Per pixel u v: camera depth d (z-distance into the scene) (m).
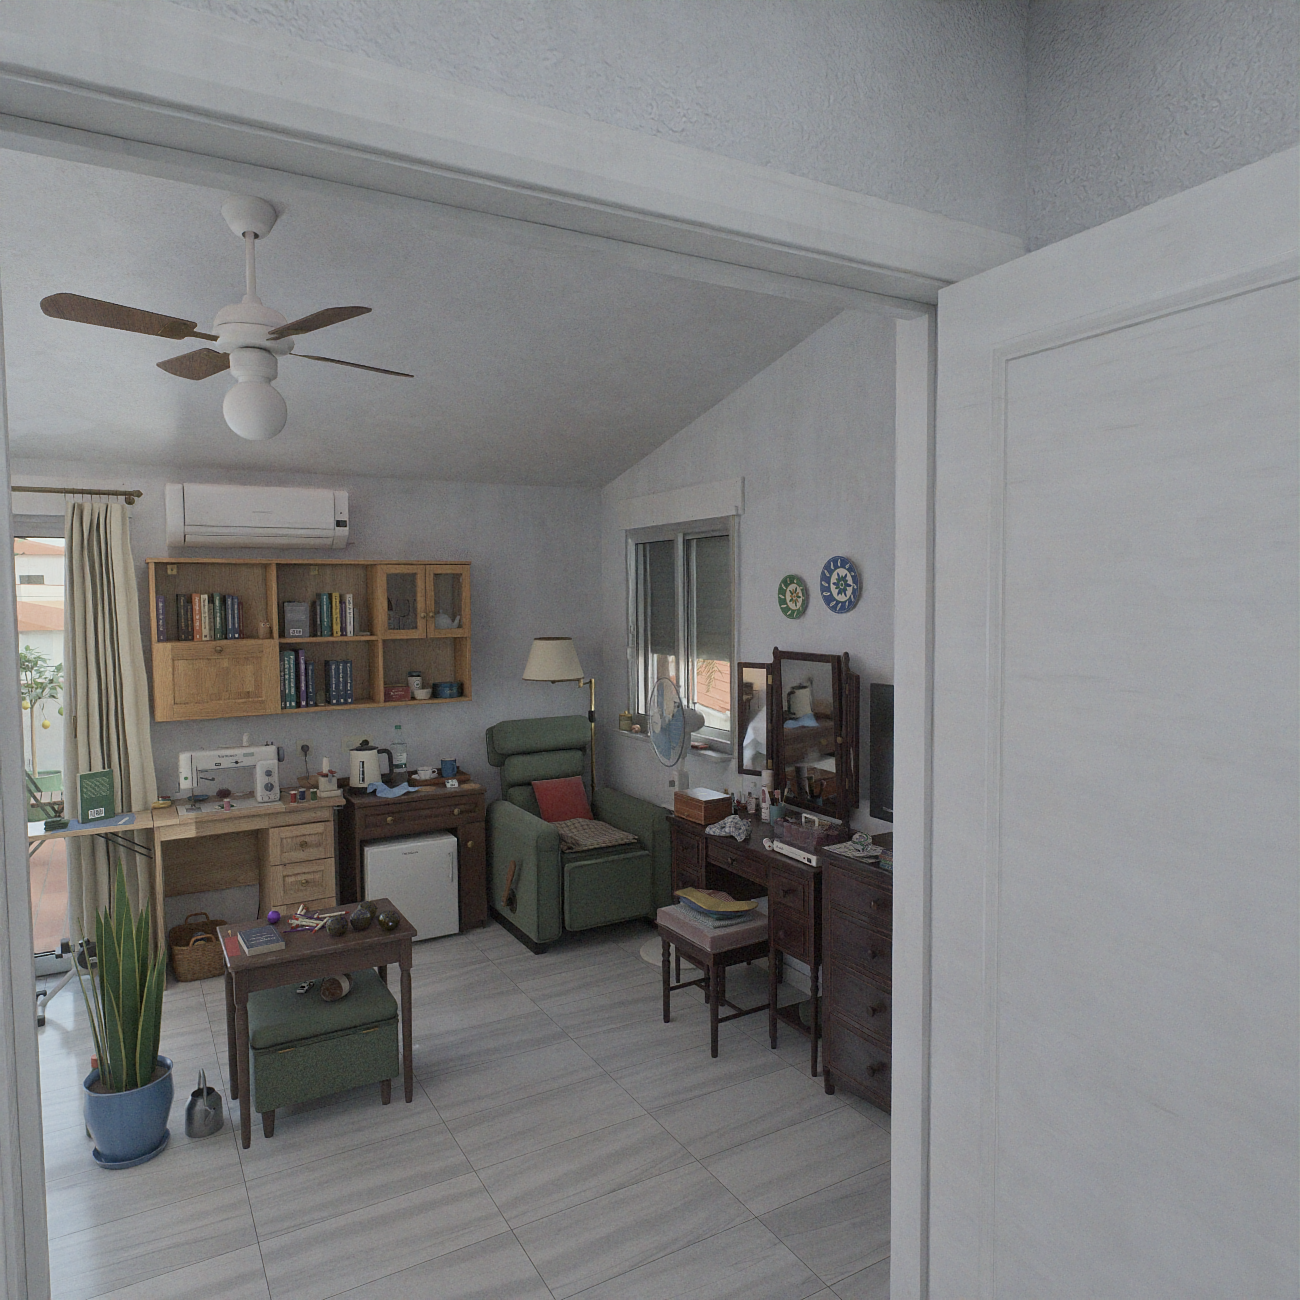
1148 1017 0.814
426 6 0.724
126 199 2.523
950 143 1.012
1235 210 0.724
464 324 3.408
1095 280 0.835
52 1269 2.394
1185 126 0.916
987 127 1.039
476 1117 3.073
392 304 3.213
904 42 0.972
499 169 0.740
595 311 3.430
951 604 1.004
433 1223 2.557
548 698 5.415
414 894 4.554
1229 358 0.732
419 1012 3.850
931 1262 1.067
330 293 3.099
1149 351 0.792
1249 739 0.728
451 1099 3.184
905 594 1.127
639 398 4.266
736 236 0.867
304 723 4.742
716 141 0.862
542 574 5.360
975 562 0.972
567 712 5.480
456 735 5.147
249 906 4.651
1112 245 0.819
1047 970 0.908
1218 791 0.752
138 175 2.438
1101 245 0.829
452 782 4.773
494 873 4.842
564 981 4.145
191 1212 2.611
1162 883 0.798
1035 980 0.922
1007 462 0.930
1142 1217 0.826
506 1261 2.409
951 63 1.007
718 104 0.862
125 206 2.551
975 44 1.024
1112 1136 0.850
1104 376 0.830
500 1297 2.286
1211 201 0.740
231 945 3.001
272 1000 3.122
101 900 4.187
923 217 0.971
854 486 3.644
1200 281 0.746
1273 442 0.705
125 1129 2.789
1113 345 0.822
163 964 2.968
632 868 4.574
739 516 4.319
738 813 4.103
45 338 3.160
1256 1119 0.734
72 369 3.387
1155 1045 0.809
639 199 0.803
